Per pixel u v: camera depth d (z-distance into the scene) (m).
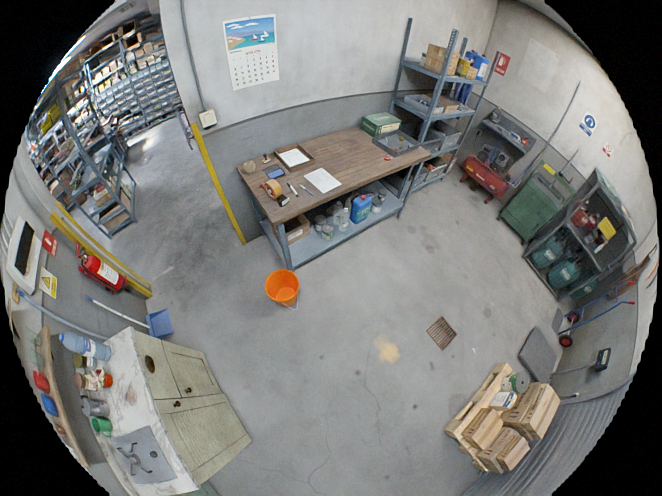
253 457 1.126
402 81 1.605
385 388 1.470
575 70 0.791
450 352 1.619
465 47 1.486
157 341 0.949
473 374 1.505
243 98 1.069
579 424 0.544
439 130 2.369
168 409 0.685
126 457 0.393
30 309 0.332
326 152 1.527
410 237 2.249
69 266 0.793
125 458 0.404
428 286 1.952
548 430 0.829
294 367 1.534
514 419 0.998
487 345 1.640
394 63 1.401
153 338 0.926
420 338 1.689
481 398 1.274
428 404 1.392
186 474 0.465
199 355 1.375
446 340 1.817
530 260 2.170
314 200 1.251
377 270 2.020
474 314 1.806
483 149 2.361
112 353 0.676
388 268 2.037
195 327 1.625
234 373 1.466
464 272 2.050
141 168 2.808
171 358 0.991
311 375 1.509
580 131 1.220
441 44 1.398
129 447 0.450
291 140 1.526
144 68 2.557
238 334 1.635
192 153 2.972
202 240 2.098
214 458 0.703
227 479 0.987
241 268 1.957
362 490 1.018
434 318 1.785
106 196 1.715
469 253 2.183
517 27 1.063
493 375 1.467
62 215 0.739
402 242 2.208
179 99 2.409
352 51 1.161
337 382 1.489
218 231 2.168
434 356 1.604
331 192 1.294
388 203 2.192
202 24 0.596
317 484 1.044
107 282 1.085
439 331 1.725
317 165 1.435
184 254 1.996
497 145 2.355
